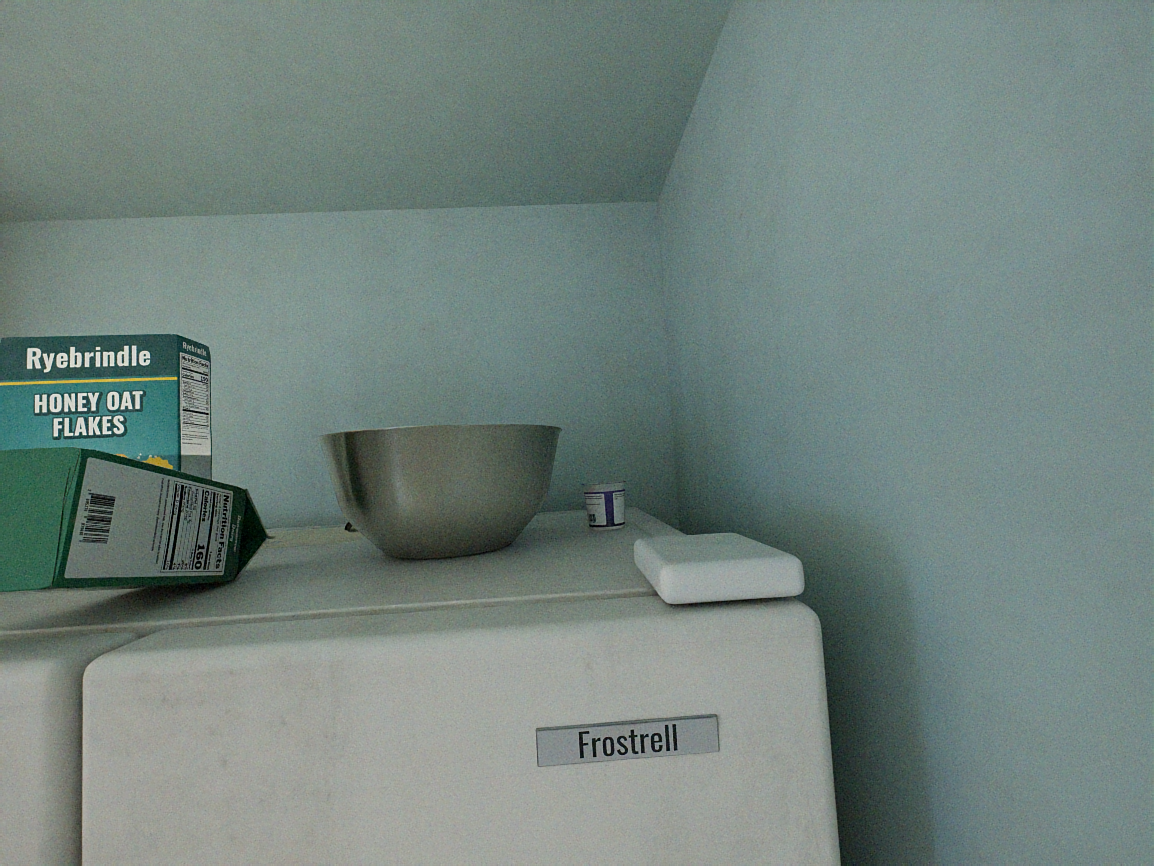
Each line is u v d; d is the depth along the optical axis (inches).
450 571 18.72
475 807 11.29
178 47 26.15
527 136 34.75
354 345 42.55
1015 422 10.99
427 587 16.33
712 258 30.53
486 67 28.57
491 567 19.04
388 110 31.52
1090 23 9.09
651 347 43.64
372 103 30.85
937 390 13.18
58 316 41.65
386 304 42.88
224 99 29.87
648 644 11.68
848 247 16.73
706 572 12.33
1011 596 11.32
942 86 12.49
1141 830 8.96
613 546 22.23
